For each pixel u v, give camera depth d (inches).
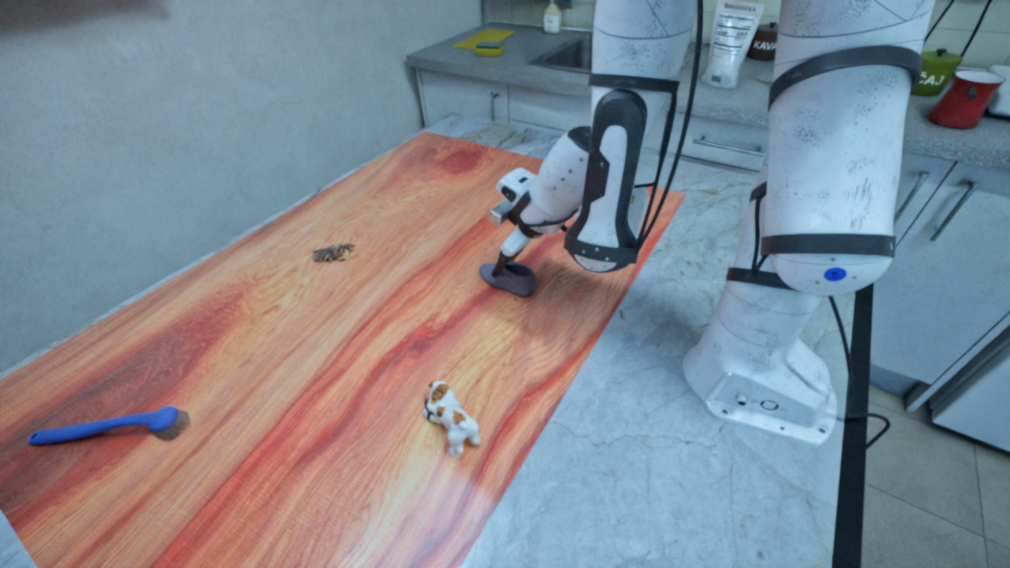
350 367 30.76
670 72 19.35
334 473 25.19
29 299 42.54
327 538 22.66
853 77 14.80
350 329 33.44
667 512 22.84
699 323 32.26
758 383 24.73
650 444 25.61
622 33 18.47
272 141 57.16
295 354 31.88
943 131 40.68
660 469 24.51
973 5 48.75
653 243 39.38
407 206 46.02
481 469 24.94
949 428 54.39
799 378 24.31
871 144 15.71
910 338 52.44
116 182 45.03
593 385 28.77
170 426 26.85
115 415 28.80
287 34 54.05
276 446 26.61
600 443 25.81
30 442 27.14
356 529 22.91
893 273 49.36
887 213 16.12
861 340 30.54
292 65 55.89
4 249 39.90
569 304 34.26
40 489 25.35
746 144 50.00
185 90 47.24
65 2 37.76
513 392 28.60
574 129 24.89
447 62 64.49
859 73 14.68
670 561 21.21
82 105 40.90
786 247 17.22
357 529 22.91
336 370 30.63
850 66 14.30
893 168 16.14
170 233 50.88
